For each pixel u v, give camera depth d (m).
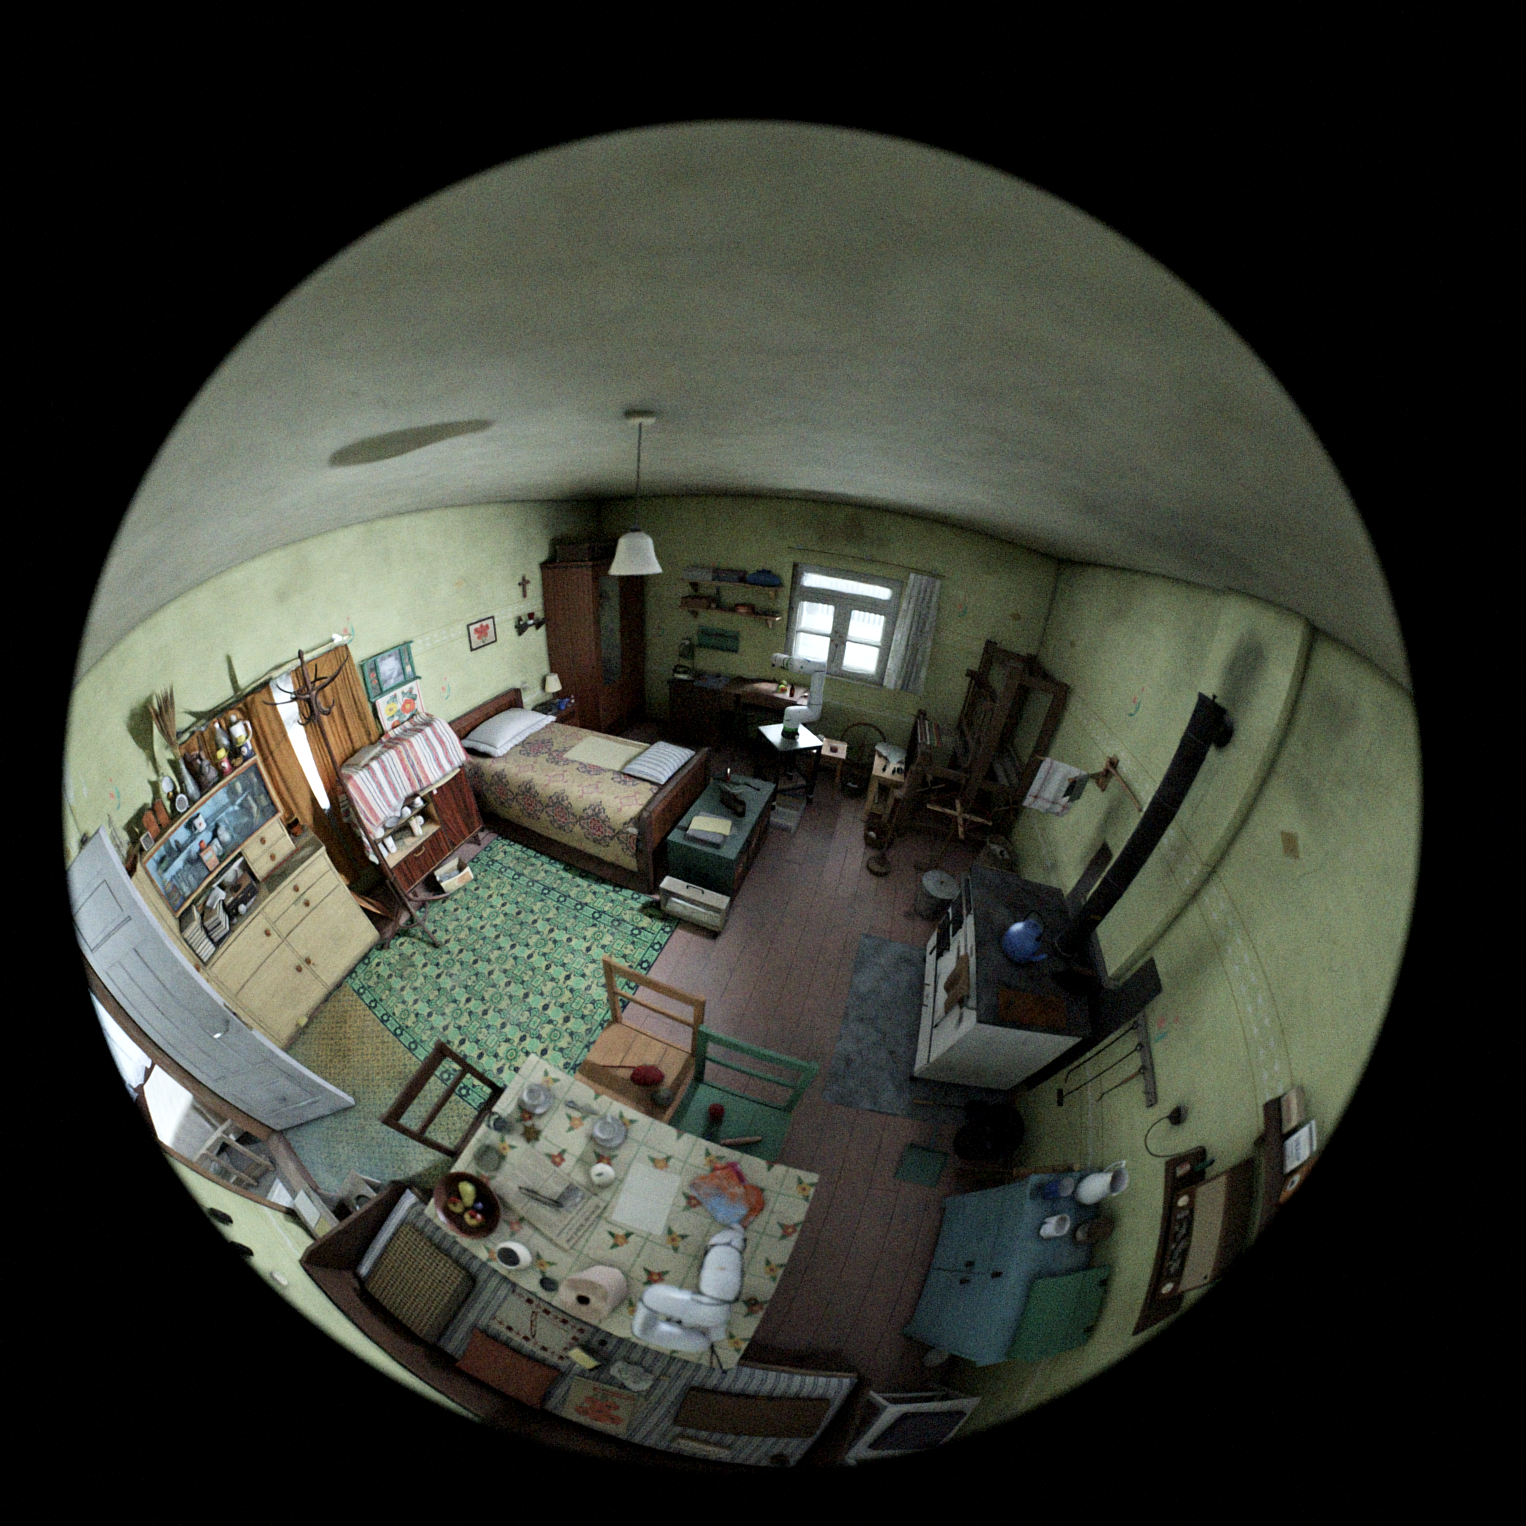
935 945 2.032
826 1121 1.586
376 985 1.763
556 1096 1.017
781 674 4.029
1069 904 1.826
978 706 3.376
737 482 2.362
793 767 3.840
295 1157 0.626
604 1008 2.010
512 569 2.923
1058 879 2.035
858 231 0.106
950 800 3.581
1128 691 1.562
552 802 2.639
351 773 1.777
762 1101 1.337
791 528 3.213
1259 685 0.563
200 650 0.701
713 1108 1.154
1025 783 2.746
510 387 0.498
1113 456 0.417
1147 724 1.373
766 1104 1.328
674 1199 0.801
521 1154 0.826
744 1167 0.904
